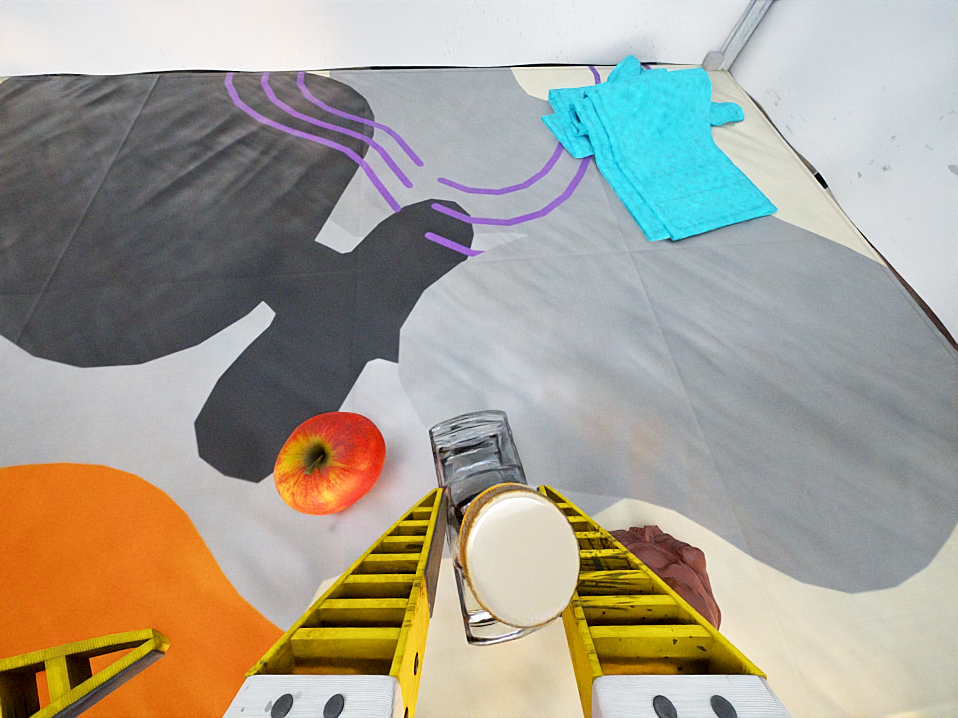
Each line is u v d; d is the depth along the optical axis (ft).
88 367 0.844
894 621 0.680
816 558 0.724
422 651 0.313
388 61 1.502
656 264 1.069
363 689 0.234
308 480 0.573
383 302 0.964
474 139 1.309
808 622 0.674
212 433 0.787
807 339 0.969
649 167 1.242
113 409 0.801
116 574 0.662
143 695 0.588
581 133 1.282
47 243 1.007
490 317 0.957
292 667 0.278
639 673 0.267
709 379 0.900
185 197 1.112
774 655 0.649
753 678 0.225
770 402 0.879
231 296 0.952
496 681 0.616
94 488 0.726
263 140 1.255
